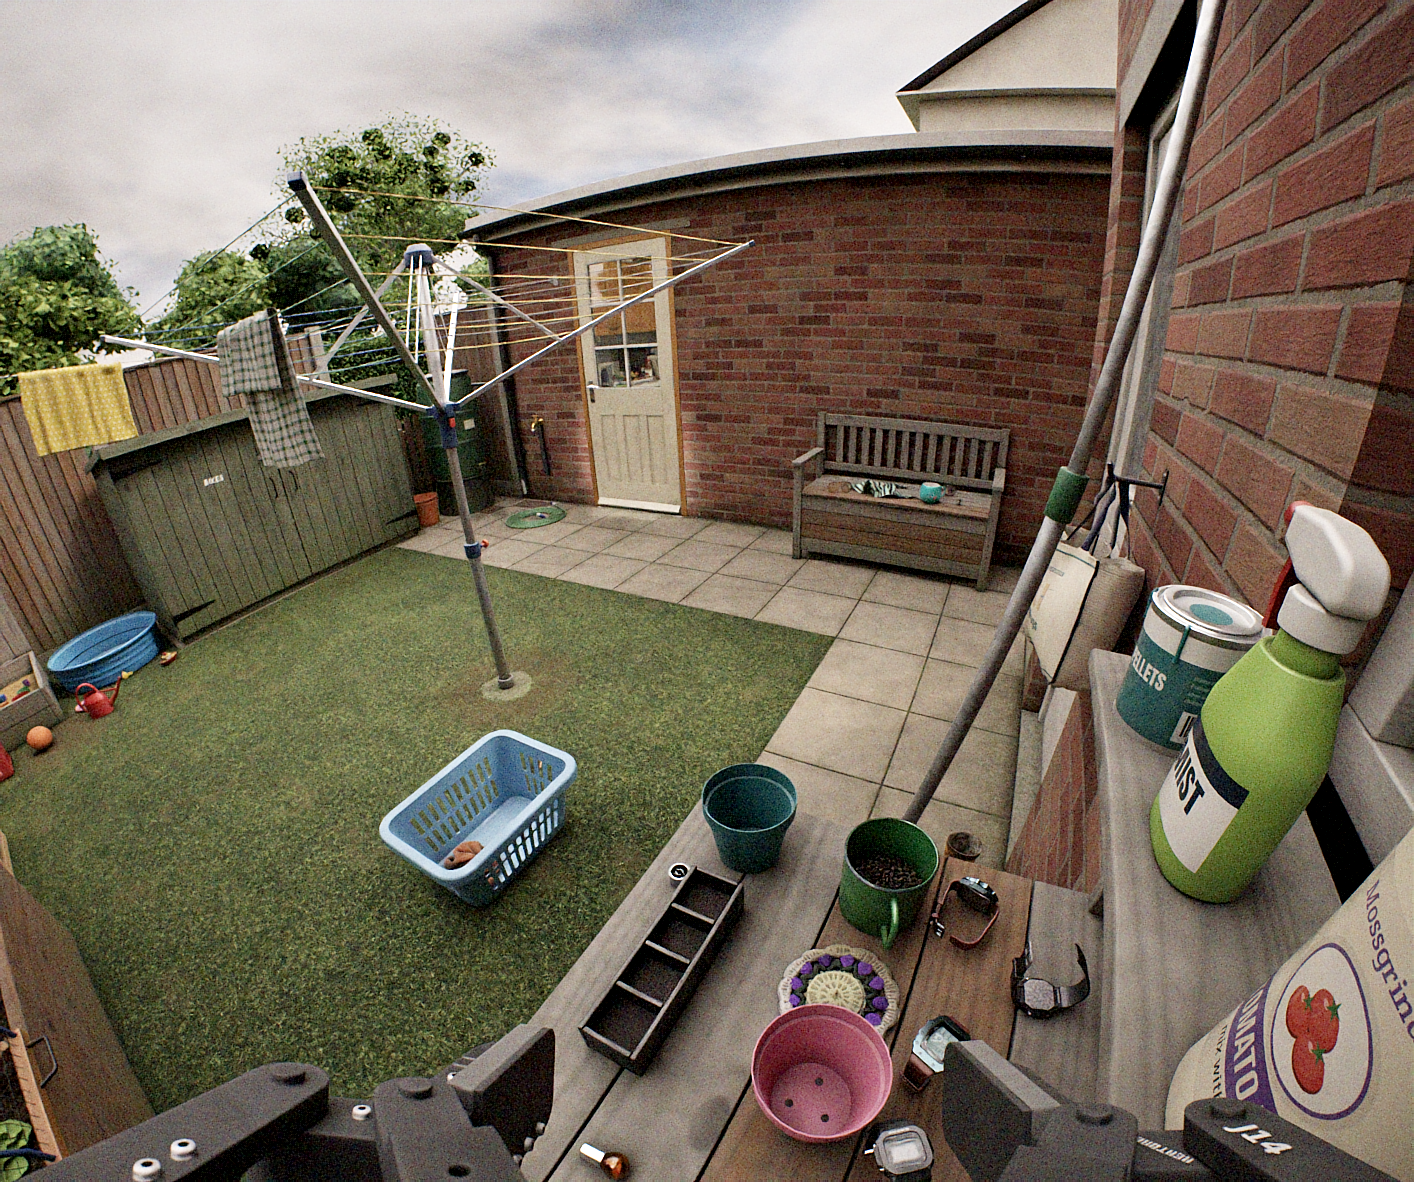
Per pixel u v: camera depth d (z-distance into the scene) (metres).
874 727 2.163
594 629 2.946
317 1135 0.055
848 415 3.458
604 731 2.223
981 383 3.020
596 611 3.123
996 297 2.750
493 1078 0.076
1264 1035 0.123
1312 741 0.186
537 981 1.322
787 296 3.305
